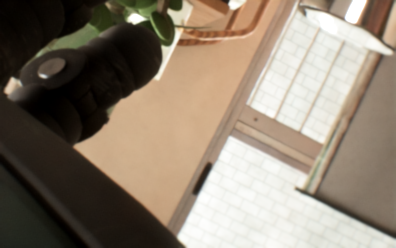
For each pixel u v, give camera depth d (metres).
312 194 1.805
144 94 3.315
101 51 0.191
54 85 0.184
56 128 0.180
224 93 3.337
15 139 0.079
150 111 3.313
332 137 1.835
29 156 0.077
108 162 3.291
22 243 0.069
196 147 3.318
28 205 0.072
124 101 3.308
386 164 1.765
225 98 3.337
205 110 3.329
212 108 3.331
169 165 3.307
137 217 0.074
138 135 3.305
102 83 0.189
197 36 2.741
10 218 0.071
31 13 0.173
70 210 0.072
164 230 0.075
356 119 1.829
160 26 0.717
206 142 3.322
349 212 1.754
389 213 1.729
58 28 0.179
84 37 1.027
